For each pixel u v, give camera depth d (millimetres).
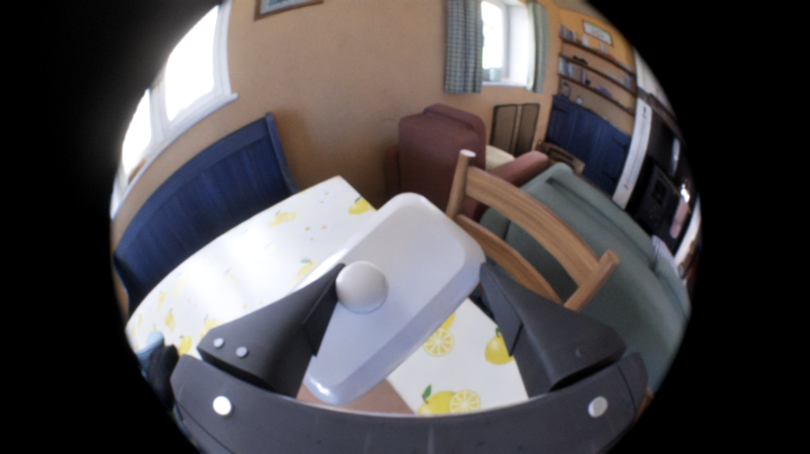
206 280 364
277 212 511
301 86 729
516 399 223
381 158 1216
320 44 643
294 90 722
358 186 1233
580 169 1503
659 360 184
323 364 104
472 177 452
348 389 100
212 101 625
